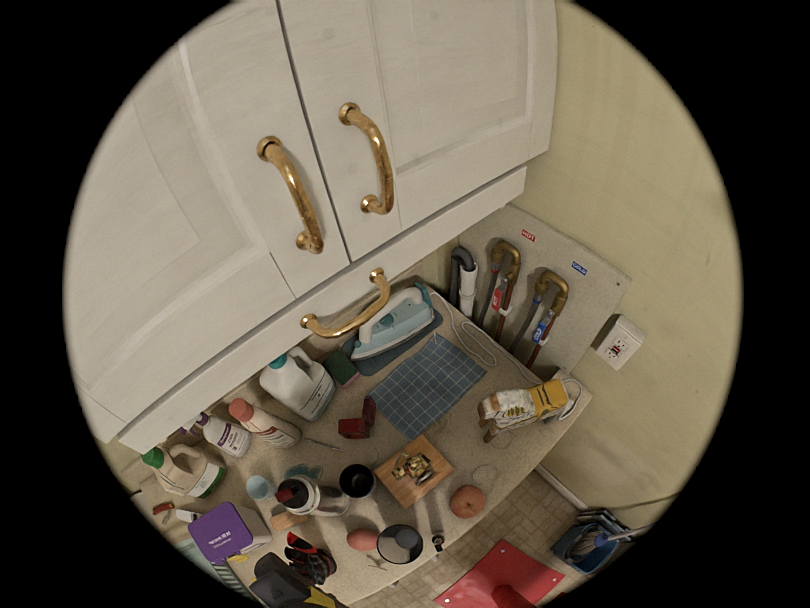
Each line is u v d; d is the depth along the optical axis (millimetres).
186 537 536
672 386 474
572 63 328
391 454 712
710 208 265
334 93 211
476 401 773
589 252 520
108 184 131
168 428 276
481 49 261
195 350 262
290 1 133
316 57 181
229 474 690
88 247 138
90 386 180
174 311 227
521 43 287
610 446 764
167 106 137
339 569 526
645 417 583
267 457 724
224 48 133
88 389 177
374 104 239
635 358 548
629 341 504
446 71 259
